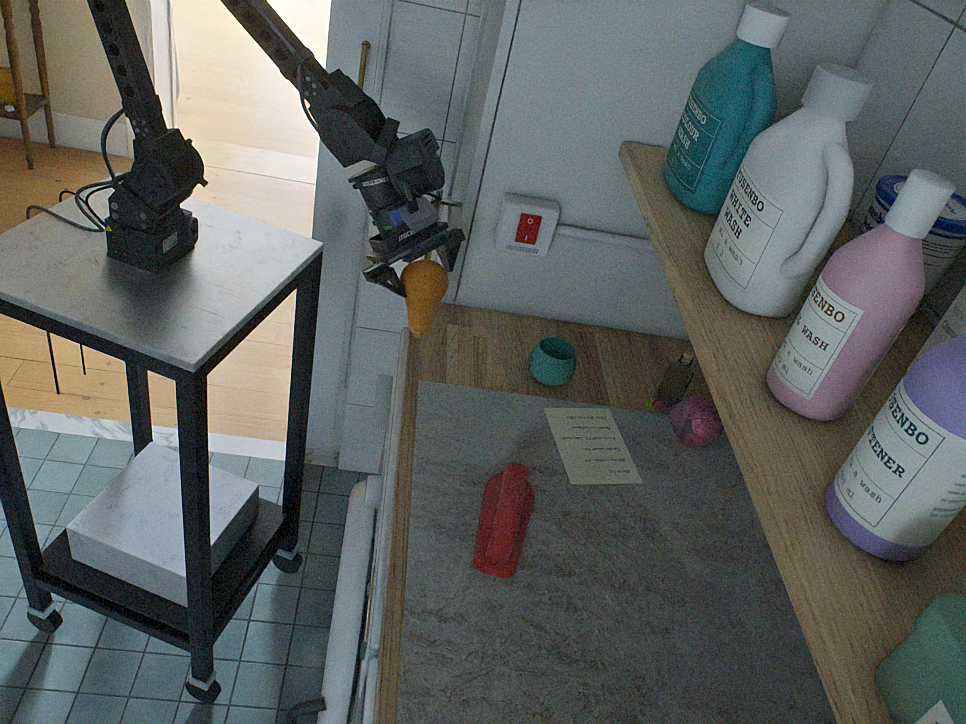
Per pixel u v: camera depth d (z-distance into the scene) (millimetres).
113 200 1118
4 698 1513
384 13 1478
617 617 872
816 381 639
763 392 683
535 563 908
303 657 1709
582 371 1227
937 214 566
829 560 539
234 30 4777
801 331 641
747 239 758
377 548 979
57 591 1507
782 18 855
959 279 826
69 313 1061
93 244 1196
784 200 713
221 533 1540
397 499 946
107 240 1160
